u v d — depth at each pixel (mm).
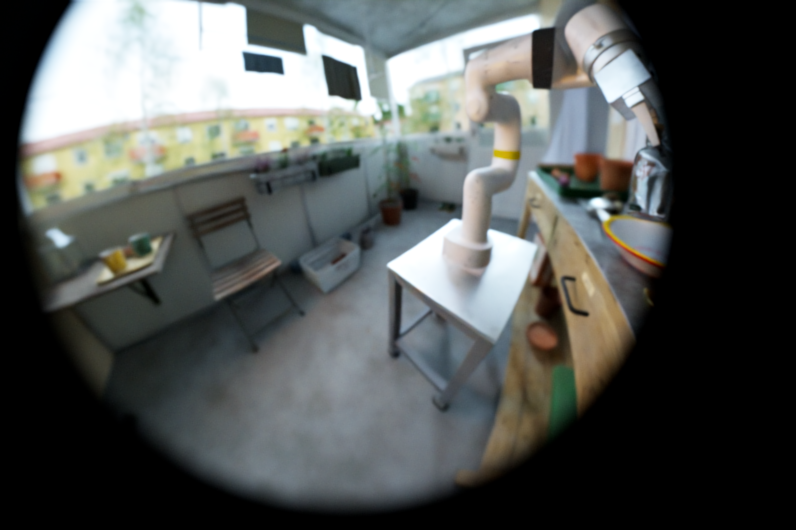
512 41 187
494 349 518
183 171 859
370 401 454
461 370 275
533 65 171
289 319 924
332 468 224
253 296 1052
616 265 111
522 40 166
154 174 722
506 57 205
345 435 334
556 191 393
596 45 70
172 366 506
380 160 2338
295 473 202
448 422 313
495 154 393
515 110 296
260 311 985
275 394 487
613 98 71
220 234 1030
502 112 294
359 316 911
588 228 209
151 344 588
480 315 263
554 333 331
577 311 137
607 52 64
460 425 289
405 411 392
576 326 138
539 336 358
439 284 377
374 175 2264
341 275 1228
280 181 1141
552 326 373
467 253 392
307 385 537
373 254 1525
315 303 1047
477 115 314
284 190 1376
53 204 306
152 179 726
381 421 372
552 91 964
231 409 390
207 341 713
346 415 408
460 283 361
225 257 1056
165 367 487
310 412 421
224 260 1050
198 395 410
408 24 1534
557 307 374
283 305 1040
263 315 952
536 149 1224
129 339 518
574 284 187
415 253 522
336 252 1541
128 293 575
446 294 342
